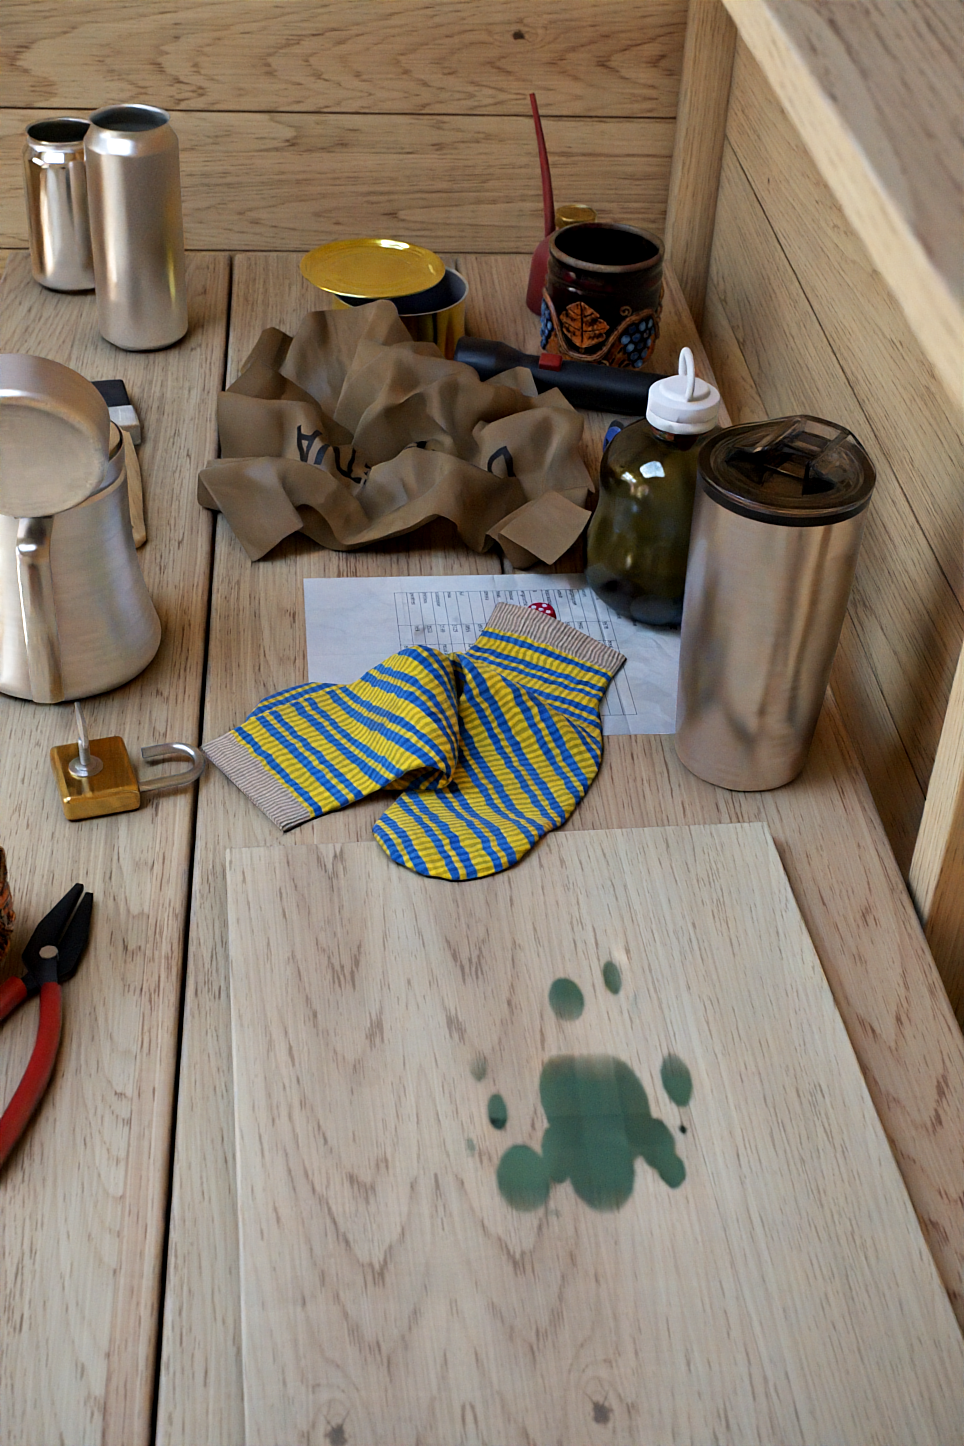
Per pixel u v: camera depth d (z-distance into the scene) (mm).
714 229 1624
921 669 1083
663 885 960
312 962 906
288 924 926
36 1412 724
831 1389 732
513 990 897
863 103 503
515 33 1551
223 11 1524
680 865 973
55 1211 799
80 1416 723
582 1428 714
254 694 1096
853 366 1212
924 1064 886
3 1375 736
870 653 1182
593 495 1293
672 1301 761
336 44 1546
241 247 1642
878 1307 763
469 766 1043
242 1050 859
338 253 1472
